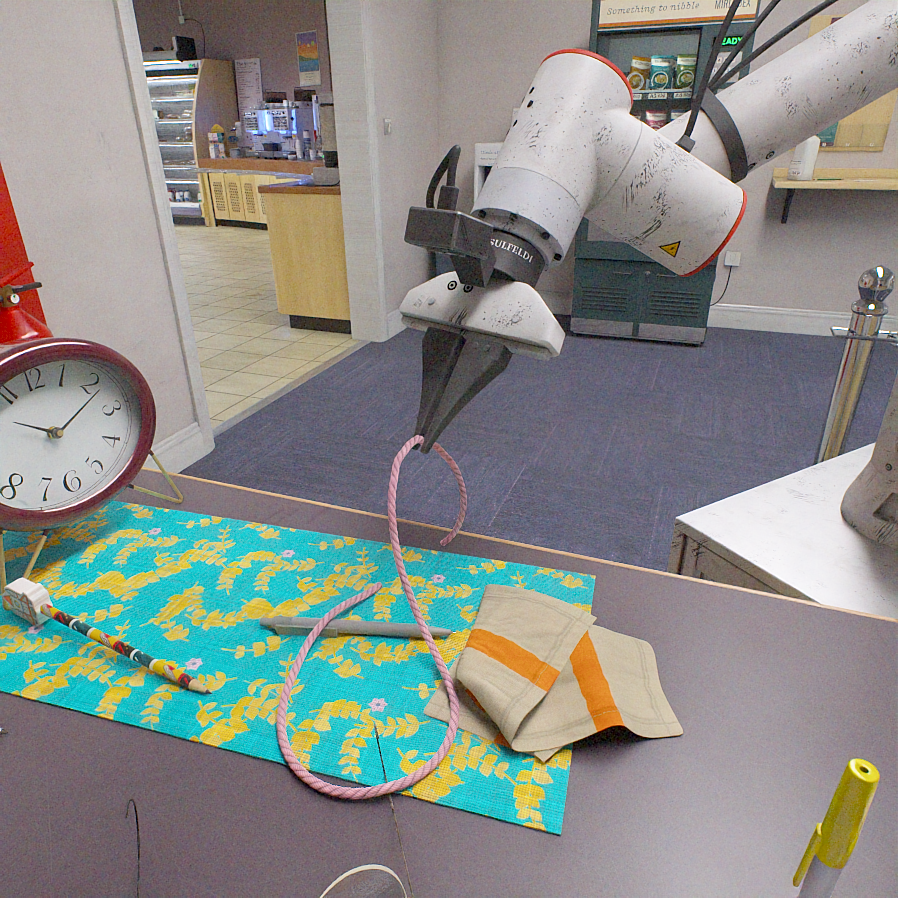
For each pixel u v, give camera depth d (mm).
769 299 4207
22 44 1829
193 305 5112
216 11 8922
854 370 1251
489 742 385
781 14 3600
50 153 1952
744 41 578
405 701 413
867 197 3800
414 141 4192
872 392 3290
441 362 489
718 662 441
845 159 3764
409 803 352
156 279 2399
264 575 531
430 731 392
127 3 2099
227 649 456
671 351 3921
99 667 443
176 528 595
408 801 353
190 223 9336
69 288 2077
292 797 356
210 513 621
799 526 798
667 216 504
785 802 350
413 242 432
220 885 315
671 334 3963
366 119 3614
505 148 490
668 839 333
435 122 4445
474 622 477
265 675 434
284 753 375
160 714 406
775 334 4202
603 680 397
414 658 446
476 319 481
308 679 430
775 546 761
